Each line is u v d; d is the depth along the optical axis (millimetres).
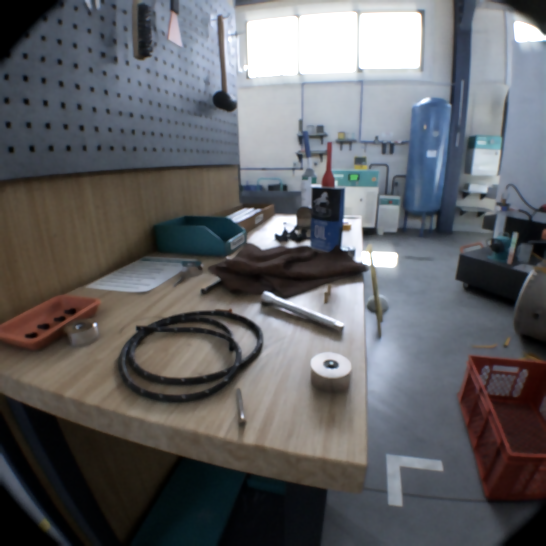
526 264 2352
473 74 4386
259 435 260
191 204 991
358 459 235
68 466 477
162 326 435
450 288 2835
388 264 3522
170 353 376
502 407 1397
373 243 4436
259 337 398
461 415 1375
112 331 425
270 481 932
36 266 490
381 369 1734
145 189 764
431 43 4365
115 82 597
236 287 536
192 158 939
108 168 613
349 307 494
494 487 948
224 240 912
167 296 540
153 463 860
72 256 565
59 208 527
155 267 690
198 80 922
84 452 604
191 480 892
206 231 754
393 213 4902
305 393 310
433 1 4118
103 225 638
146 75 688
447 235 4926
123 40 596
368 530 914
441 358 1813
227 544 746
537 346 1872
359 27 4545
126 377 320
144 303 513
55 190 514
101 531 541
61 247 539
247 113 5436
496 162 4406
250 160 5712
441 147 4319
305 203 1274
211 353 377
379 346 1954
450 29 4236
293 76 5041
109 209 651
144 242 778
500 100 4410
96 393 304
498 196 2913
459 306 2473
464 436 1257
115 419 287
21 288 465
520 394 1402
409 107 4796
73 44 494
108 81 578
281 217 1312
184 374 338
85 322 407
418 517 941
